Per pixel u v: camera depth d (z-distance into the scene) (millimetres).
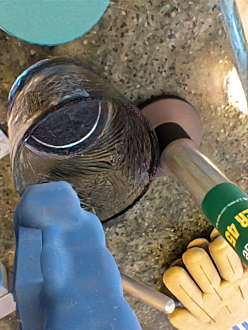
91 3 194
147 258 394
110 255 84
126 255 381
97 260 80
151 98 299
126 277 243
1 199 301
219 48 300
